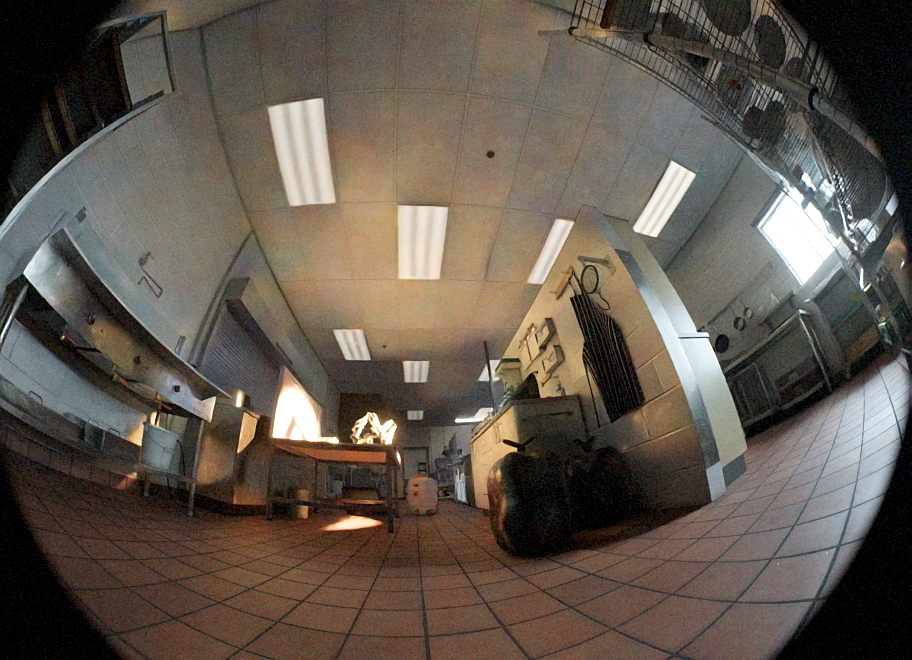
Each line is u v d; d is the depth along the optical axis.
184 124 1.127
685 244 3.237
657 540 0.573
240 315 2.457
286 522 1.644
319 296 3.862
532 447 1.637
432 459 10.113
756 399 1.783
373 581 0.650
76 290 0.385
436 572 0.770
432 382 6.853
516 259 3.557
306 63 1.350
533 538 0.848
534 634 0.285
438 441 10.553
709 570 0.249
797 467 0.365
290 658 0.169
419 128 2.055
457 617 0.403
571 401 1.845
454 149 2.262
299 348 4.440
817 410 0.719
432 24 1.234
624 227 1.774
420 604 0.484
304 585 0.519
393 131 2.053
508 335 5.194
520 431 1.694
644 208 2.771
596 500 1.061
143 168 0.894
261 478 1.828
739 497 0.522
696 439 0.836
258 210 2.495
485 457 2.424
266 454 2.004
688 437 0.884
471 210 2.883
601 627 0.244
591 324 1.680
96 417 0.656
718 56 0.127
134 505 0.583
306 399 2.958
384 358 5.628
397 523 2.277
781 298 1.651
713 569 0.242
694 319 3.179
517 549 0.868
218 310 2.141
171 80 0.476
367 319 4.448
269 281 3.280
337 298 3.943
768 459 0.682
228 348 2.318
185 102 1.018
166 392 0.964
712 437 0.826
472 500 3.738
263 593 0.388
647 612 0.229
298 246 3.037
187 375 1.134
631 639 0.174
